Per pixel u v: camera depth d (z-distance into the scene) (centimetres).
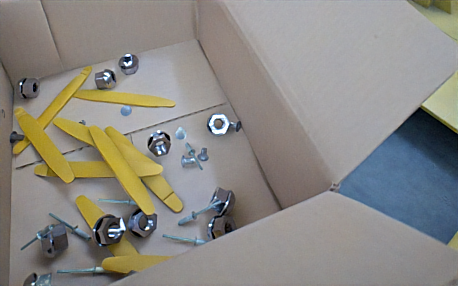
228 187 40.0
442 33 26.2
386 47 28.4
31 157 41.5
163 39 54.5
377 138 26.5
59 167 39.7
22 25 44.7
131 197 36.2
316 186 30.2
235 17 40.5
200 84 50.3
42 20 45.3
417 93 25.8
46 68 49.1
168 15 52.6
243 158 42.6
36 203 38.3
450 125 42.7
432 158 44.6
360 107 28.0
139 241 35.7
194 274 20.8
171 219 37.3
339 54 30.8
